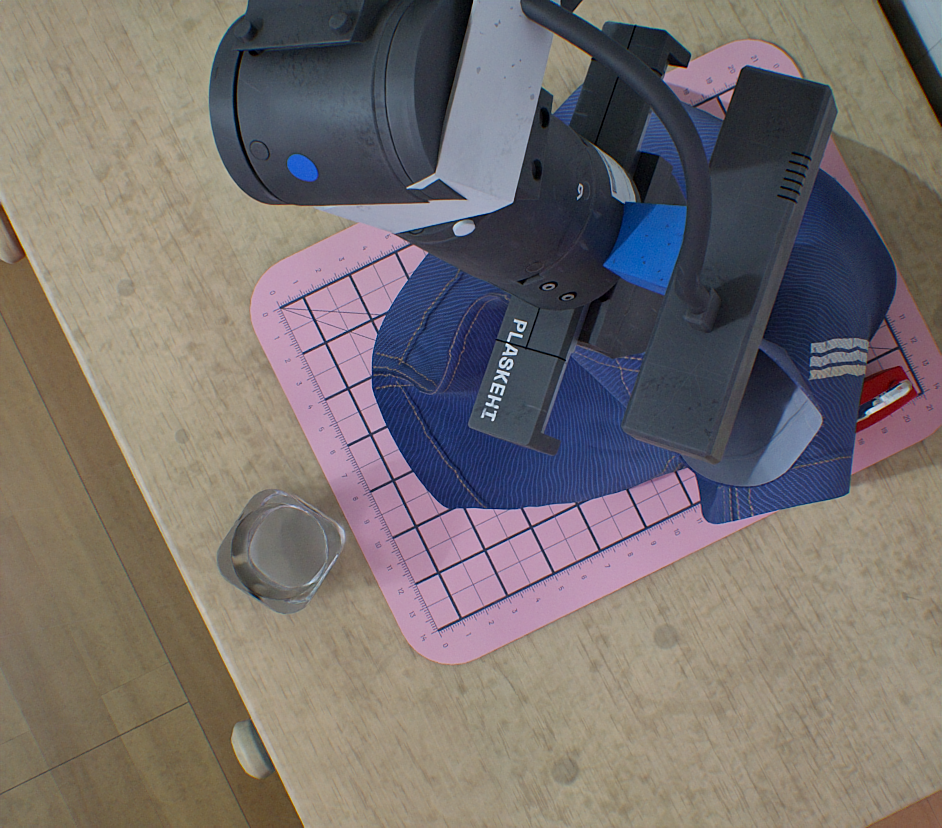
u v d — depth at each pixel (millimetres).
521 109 496
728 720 896
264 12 501
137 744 1552
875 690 897
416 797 895
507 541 897
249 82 501
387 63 478
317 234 905
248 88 501
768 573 899
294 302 901
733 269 571
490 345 846
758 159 574
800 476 812
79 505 1559
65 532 1558
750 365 586
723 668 897
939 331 903
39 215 905
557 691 897
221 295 903
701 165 491
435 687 897
